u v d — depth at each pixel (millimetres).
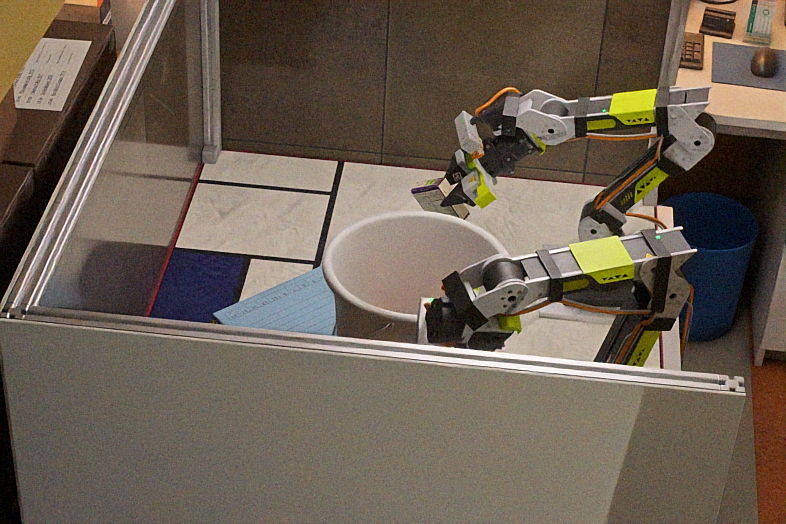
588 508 2086
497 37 3108
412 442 2049
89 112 2559
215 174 3251
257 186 3224
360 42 3145
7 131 2304
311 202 3189
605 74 3131
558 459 2040
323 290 2960
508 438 2028
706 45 3846
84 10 3522
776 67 3750
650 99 2759
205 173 3252
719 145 4484
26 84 2486
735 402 1956
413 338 2509
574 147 3236
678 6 2998
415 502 2111
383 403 2015
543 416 2000
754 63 3743
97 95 2592
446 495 2098
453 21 3097
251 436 2071
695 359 4077
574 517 2098
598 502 2078
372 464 2078
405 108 3223
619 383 1957
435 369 1973
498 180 3279
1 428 2312
